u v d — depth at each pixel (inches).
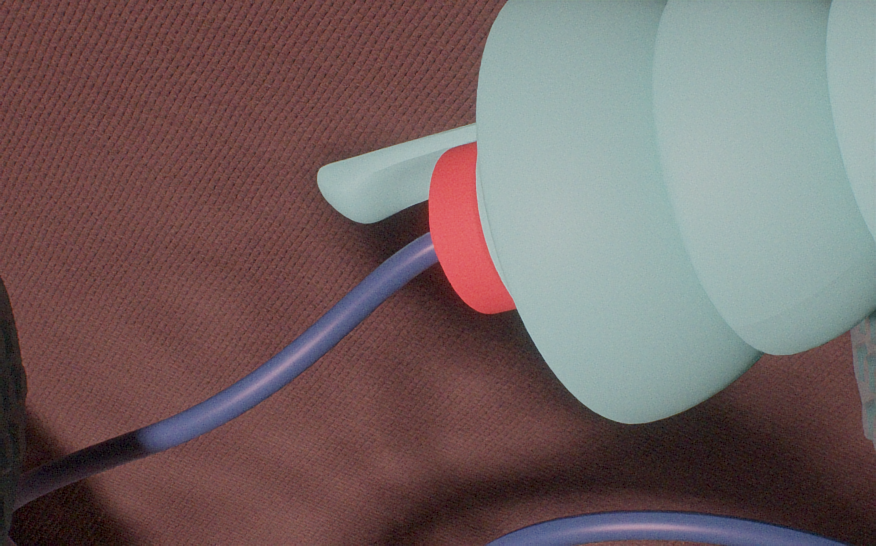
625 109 5.88
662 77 5.84
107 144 9.81
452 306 10.28
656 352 6.01
